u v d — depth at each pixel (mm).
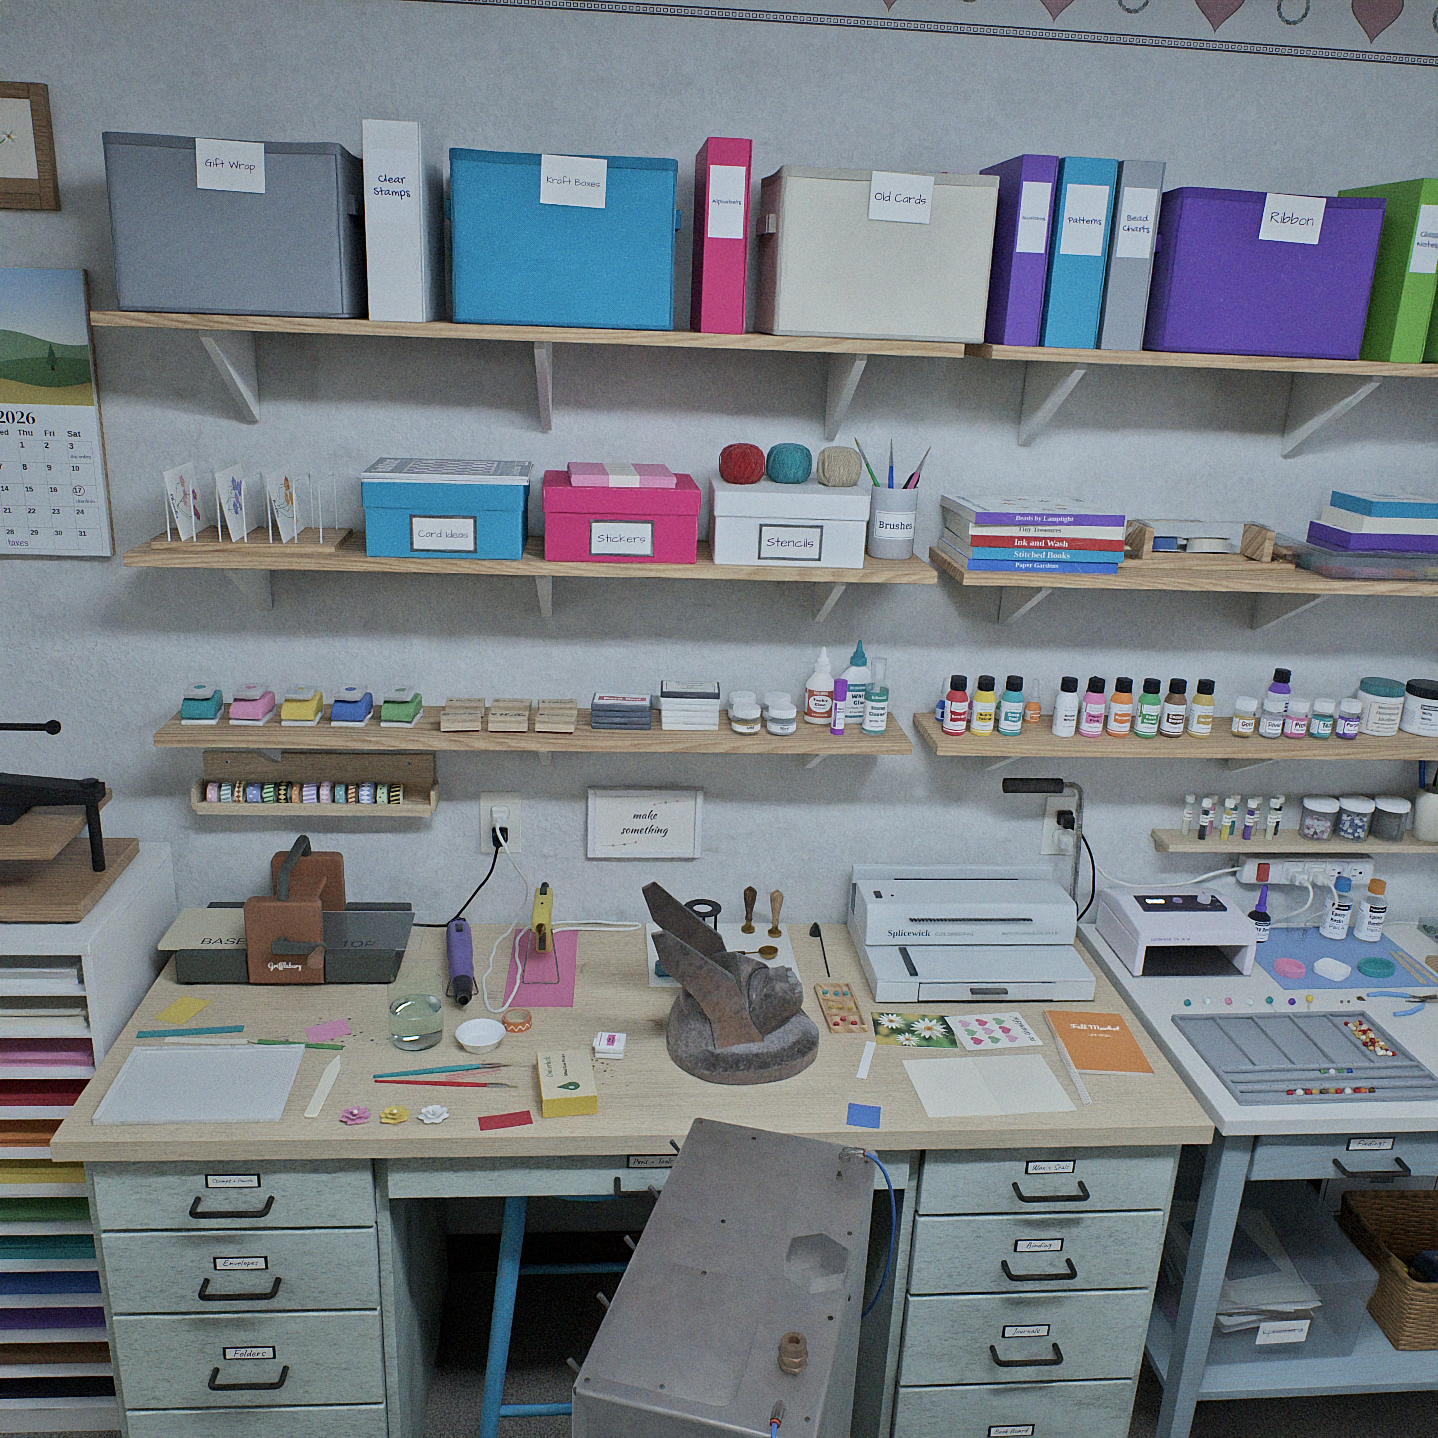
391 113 1851
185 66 1811
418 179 1662
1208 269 1776
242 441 1976
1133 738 2109
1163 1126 1756
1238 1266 2155
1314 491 2136
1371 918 2281
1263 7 1897
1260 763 2163
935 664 2178
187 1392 1791
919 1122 1744
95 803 1907
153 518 2001
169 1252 1716
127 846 2047
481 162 1654
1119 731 2106
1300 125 1954
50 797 1898
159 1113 1681
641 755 2187
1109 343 1797
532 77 1851
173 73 1812
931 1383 1892
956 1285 1838
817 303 1744
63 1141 1630
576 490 1830
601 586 2091
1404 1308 2054
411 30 1819
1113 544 1922
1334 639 2222
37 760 2106
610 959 2143
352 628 2080
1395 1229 2261
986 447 2070
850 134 1908
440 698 2128
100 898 1944
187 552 1822
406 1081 1780
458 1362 2265
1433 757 2118
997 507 1942
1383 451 2124
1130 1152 1790
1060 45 1893
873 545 1984
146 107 1823
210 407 1956
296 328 1697
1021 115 1919
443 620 2087
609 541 1859
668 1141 1700
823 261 1728
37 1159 1974
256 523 1968
